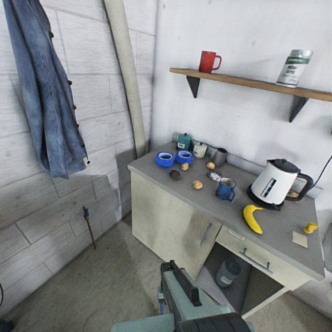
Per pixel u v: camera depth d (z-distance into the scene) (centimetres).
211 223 79.5
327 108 74.0
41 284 115.5
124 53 85.1
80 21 70.3
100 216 138.2
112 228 158.9
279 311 118.9
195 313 36.5
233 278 106.5
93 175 112.7
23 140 71.4
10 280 94.4
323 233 97.1
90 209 124.5
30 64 52.7
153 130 143.3
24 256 95.3
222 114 102.6
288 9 68.4
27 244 93.7
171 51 104.8
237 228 68.8
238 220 71.7
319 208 92.8
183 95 112.7
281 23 71.3
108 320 104.8
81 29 71.8
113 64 90.8
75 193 106.6
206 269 125.4
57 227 106.1
